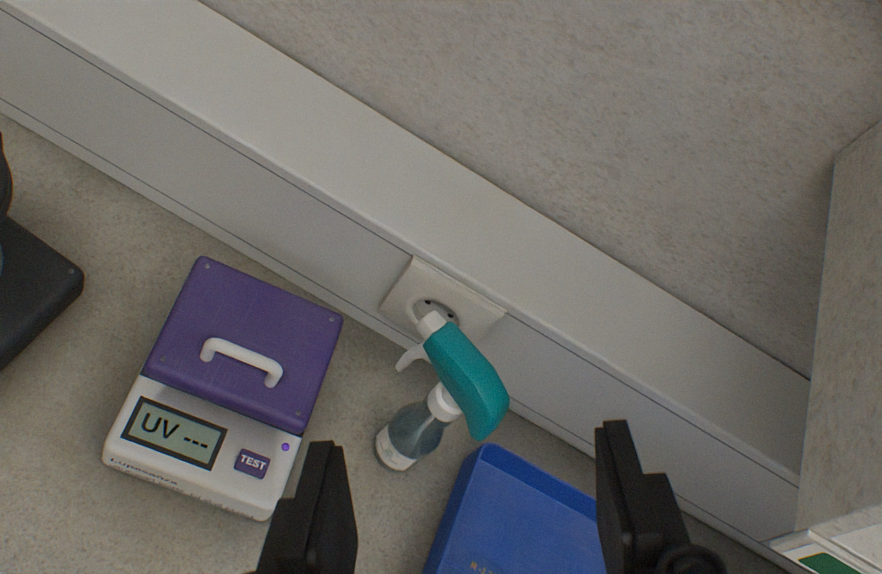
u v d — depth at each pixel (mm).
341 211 624
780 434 682
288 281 722
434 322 564
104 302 650
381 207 628
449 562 655
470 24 583
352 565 194
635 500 163
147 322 656
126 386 627
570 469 748
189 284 607
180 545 591
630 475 169
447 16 584
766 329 703
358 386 703
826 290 478
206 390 578
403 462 656
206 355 576
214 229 703
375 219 620
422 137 680
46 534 561
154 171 671
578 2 541
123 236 681
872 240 462
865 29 488
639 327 675
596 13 542
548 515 711
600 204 665
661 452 713
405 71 635
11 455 575
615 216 669
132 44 606
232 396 582
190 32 632
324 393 688
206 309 603
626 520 159
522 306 637
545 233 681
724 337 708
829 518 377
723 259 662
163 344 578
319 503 173
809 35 503
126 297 659
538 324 641
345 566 186
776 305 678
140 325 653
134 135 645
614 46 555
